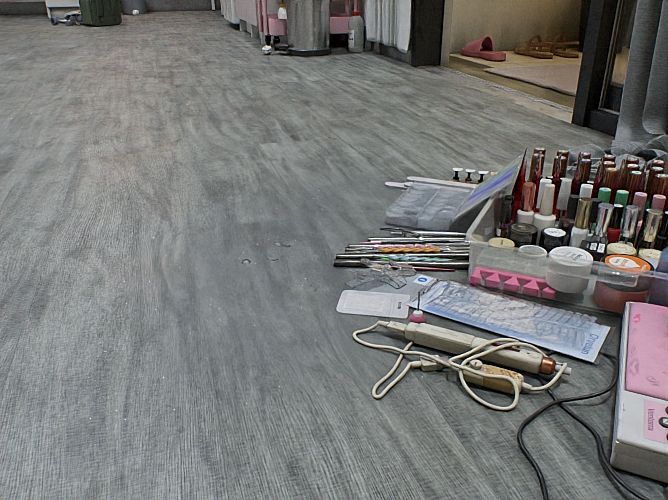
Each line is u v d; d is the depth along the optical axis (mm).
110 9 4097
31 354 616
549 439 502
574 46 2897
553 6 2781
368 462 480
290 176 1136
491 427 515
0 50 2904
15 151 1299
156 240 872
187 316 681
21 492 453
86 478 466
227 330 654
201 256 823
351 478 465
